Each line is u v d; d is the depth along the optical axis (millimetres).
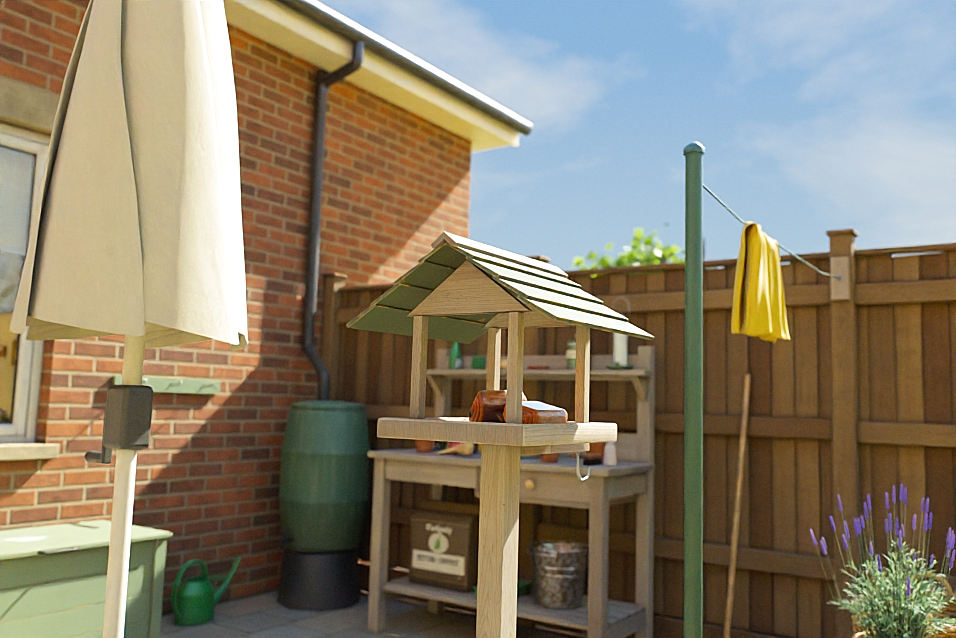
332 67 5262
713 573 3753
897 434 3353
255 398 4741
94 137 1580
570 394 4246
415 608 4500
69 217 1558
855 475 3395
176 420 4305
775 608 3592
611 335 4164
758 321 2411
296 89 5092
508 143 6694
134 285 1522
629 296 4076
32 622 3110
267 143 4884
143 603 3492
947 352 3320
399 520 4726
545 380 4345
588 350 1558
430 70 5567
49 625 3163
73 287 1517
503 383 4481
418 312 1477
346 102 5459
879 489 3413
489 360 1664
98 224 1538
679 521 3861
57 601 3191
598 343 4195
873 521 3416
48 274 1542
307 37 4792
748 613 3643
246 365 4696
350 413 4539
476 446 4224
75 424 3857
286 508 4460
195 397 4407
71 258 1532
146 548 3513
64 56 3877
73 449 3845
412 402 1458
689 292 1997
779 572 3550
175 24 1664
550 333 4354
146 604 3504
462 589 3927
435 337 1686
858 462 3447
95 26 1650
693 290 1993
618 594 3991
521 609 3636
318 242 5092
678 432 3910
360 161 5552
